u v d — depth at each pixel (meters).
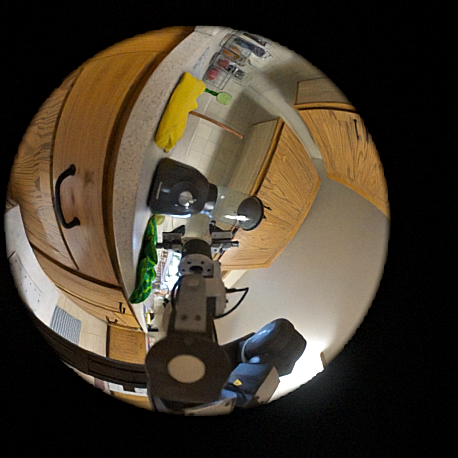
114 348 0.714
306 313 0.507
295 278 0.842
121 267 0.192
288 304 0.776
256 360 0.058
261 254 0.855
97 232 0.155
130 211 0.139
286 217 0.684
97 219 0.144
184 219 0.889
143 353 0.910
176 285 0.106
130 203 0.133
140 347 1.007
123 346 0.857
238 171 0.698
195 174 0.263
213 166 0.715
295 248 0.963
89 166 0.099
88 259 0.182
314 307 0.458
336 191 0.499
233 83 0.361
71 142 0.065
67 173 0.077
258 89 0.367
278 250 0.918
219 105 0.477
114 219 0.139
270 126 0.411
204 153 0.657
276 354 0.054
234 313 1.510
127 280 0.220
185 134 0.560
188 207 0.269
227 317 1.614
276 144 0.403
